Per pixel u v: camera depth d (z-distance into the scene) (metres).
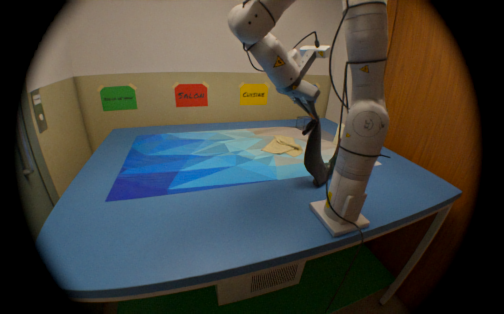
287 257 0.477
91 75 1.091
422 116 0.966
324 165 0.719
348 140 0.467
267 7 0.367
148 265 0.423
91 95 1.134
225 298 0.899
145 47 1.129
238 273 0.449
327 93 1.652
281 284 0.985
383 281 1.026
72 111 1.037
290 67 0.475
